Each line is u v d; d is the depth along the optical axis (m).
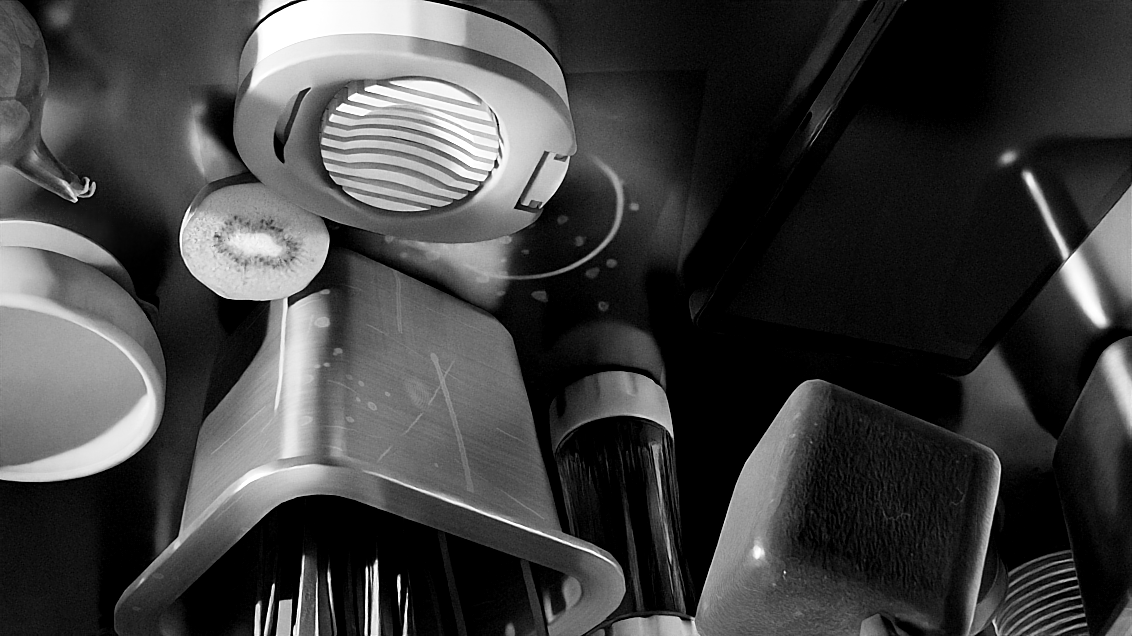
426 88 0.542
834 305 0.685
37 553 0.802
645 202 0.647
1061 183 0.639
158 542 0.805
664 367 0.735
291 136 0.550
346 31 0.531
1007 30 0.570
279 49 0.531
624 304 0.696
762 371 0.746
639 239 0.664
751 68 0.595
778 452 0.150
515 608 0.633
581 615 0.611
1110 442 0.731
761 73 0.598
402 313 0.629
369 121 0.555
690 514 0.838
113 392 0.662
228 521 0.535
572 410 0.722
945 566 0.145
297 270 0.603
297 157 0.561
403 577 0.584
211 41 0.556
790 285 0.671
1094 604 0.743
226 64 0.565
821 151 0.610
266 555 0.650
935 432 0.153
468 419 0.612
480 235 0.600
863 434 0.151
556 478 0.797
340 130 0.553
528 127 0.559
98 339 0.652
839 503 0.146
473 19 0.555
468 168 0.576
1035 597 0.910
